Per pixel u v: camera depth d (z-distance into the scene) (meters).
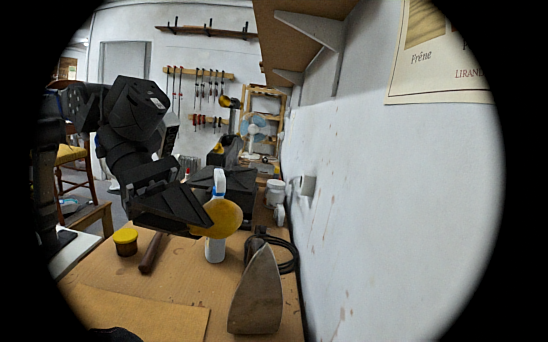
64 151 1.183
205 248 0.609
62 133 0.401
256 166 1.665
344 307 0.305
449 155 0.159
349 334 0.271
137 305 0.412
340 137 0.440
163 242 0.643
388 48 0.273
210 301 0.466
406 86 0.226
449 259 0.143
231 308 0.363
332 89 0.505
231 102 0.786
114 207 2.340
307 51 0.742
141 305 0.414
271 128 2.732
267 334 0.406
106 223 1.572
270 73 1.273
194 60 2.507
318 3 0.400
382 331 0.203
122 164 0.257
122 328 0.344
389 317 0.198
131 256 0.556
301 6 0.424
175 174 0.271
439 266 0.151
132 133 0.254
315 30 0.469
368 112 0.323
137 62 3.280
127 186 0.221
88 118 0.256
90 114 0.254
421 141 0.196
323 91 0.645
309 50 0.727
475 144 0.133
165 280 0.501
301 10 0.443
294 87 1.631
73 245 0.551
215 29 2.260
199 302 0.458
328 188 0.475
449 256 0.143
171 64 2.521
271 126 2.725
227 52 2.477
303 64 0.941
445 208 0.156
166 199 0.255
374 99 0.306
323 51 0.710
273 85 1.781
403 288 0.189
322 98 0.647
